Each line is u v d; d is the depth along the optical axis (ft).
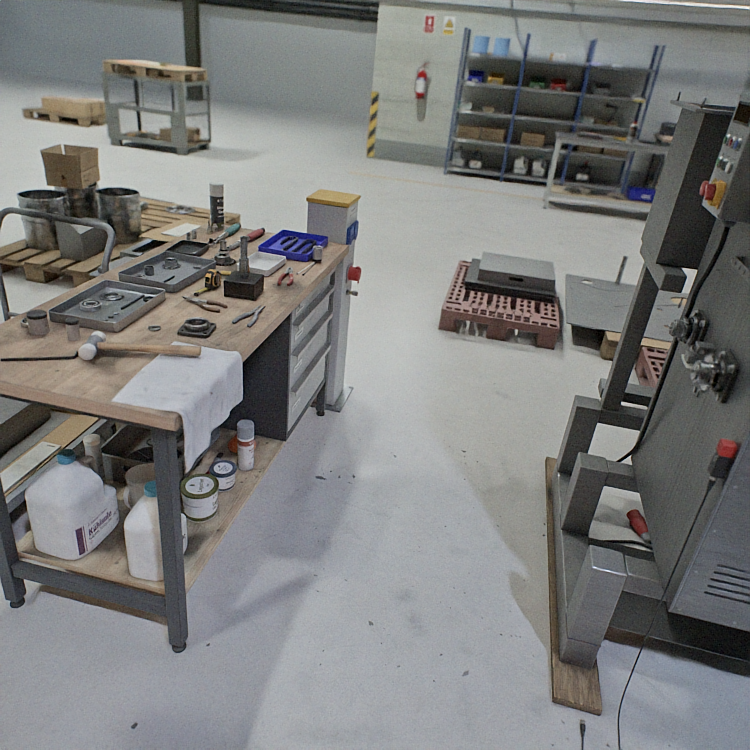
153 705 5.834
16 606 6.629
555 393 11.982
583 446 8.647
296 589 7.173
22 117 35.034
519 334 14.383
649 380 11.998
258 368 8.124
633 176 31.781
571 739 5.916
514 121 31.938
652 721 6.162
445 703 6.107
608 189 30.500
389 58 32.017
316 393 9.719
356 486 8.922
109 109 29.653
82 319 5.989
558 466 8.923
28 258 14.644
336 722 5.840
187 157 29.585
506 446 10.196
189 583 6.253
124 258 14.679
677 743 5.992
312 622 6.793
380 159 34.302
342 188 26.749
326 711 5.925
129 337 5.941
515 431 10.631
